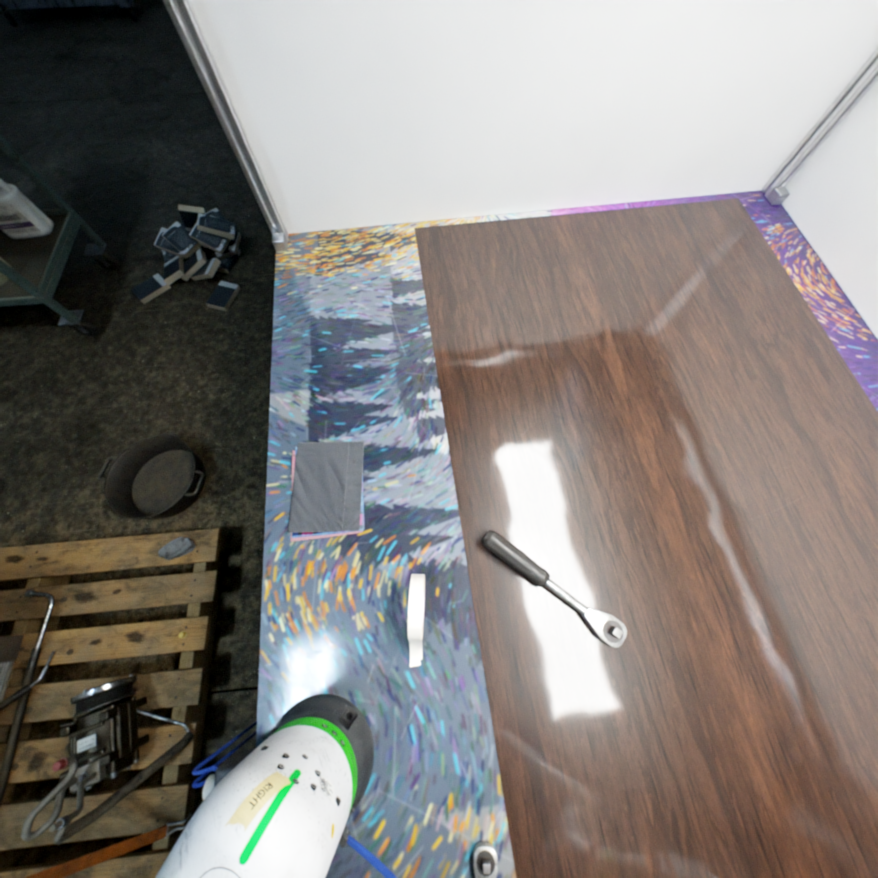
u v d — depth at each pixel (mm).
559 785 491
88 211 2180
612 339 763
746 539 612
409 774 497
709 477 652
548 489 643
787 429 687
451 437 680
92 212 2177
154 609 1374
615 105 721
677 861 463
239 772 334
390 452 671
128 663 1309
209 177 2296
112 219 2155
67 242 1684
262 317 1887
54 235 1686
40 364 1779
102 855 908
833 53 689
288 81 624
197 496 1522
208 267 1900
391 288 816
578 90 690
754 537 613
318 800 335
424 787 491
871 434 683
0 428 1652
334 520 618
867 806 483
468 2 567
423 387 722
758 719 519
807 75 716
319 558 601
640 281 823
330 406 706
